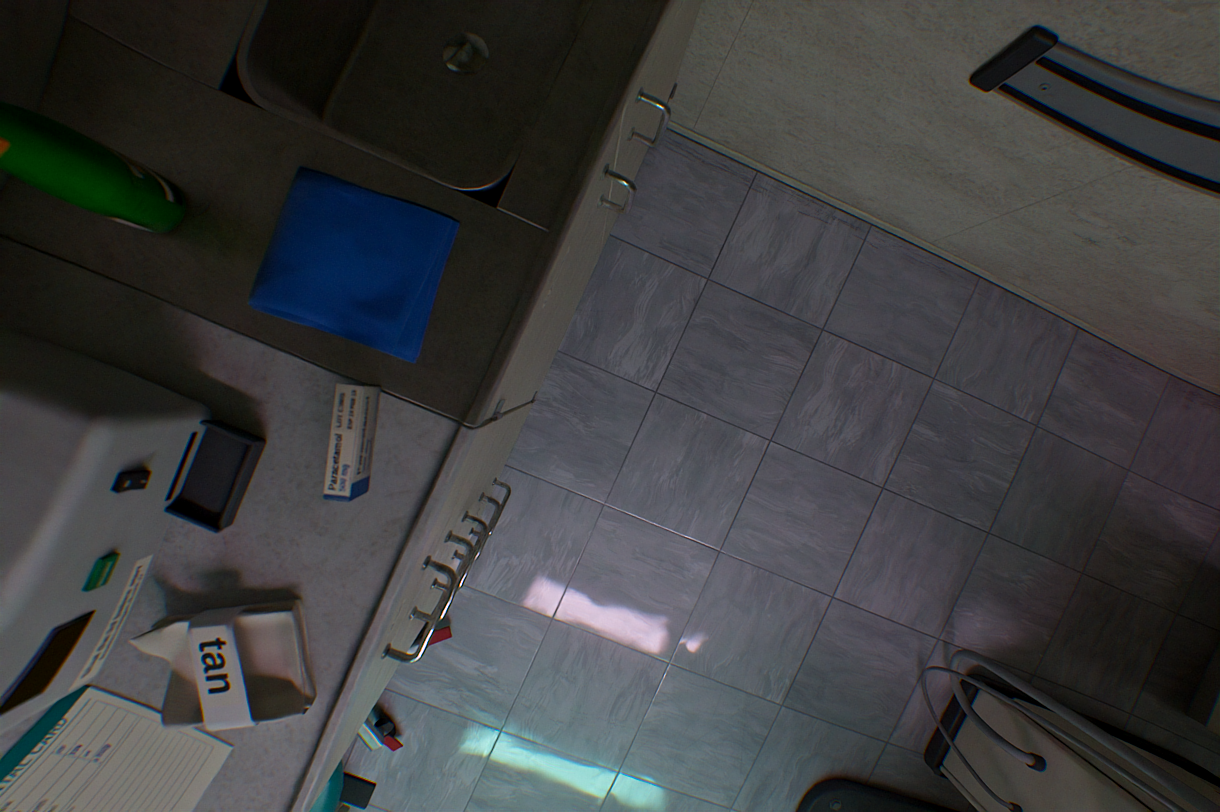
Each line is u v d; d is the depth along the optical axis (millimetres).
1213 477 1624
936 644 1579
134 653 569
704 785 1546
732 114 1287
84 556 454
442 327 578
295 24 592
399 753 1477
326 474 529
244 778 584
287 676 570
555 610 1491
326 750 577
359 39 692
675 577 1512
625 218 1456
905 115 1047
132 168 486
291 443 572
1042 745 1305
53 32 534
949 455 1555
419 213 566
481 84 710
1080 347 1571
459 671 1479
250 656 566
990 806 1357
